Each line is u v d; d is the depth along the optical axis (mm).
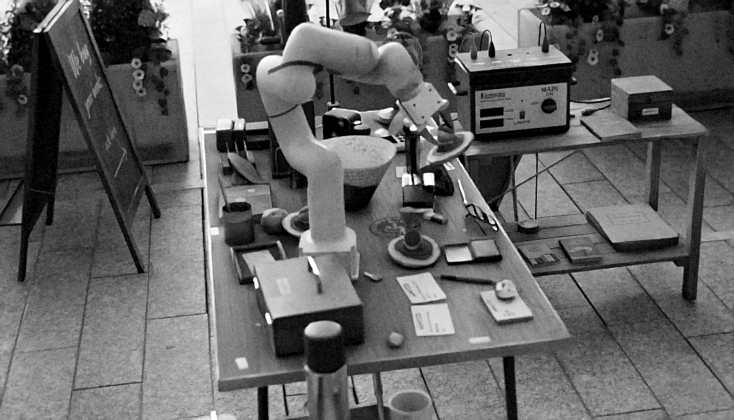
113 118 4561
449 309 2424
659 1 5536
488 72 3648
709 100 5710
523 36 5780
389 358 2256
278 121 2554
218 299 2517
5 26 5169
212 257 2713
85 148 5331
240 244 2763
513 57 3755
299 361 2261
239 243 2762
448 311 2411
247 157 3190
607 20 5456
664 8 5497
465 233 2765
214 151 3370
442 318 2387
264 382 2231
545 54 3768
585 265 3867
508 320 2358
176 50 5433
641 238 3961
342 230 2574
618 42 5496
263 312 2389
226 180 3156
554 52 3784
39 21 5185
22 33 5199
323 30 2404
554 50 3805
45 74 4247
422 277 2560
